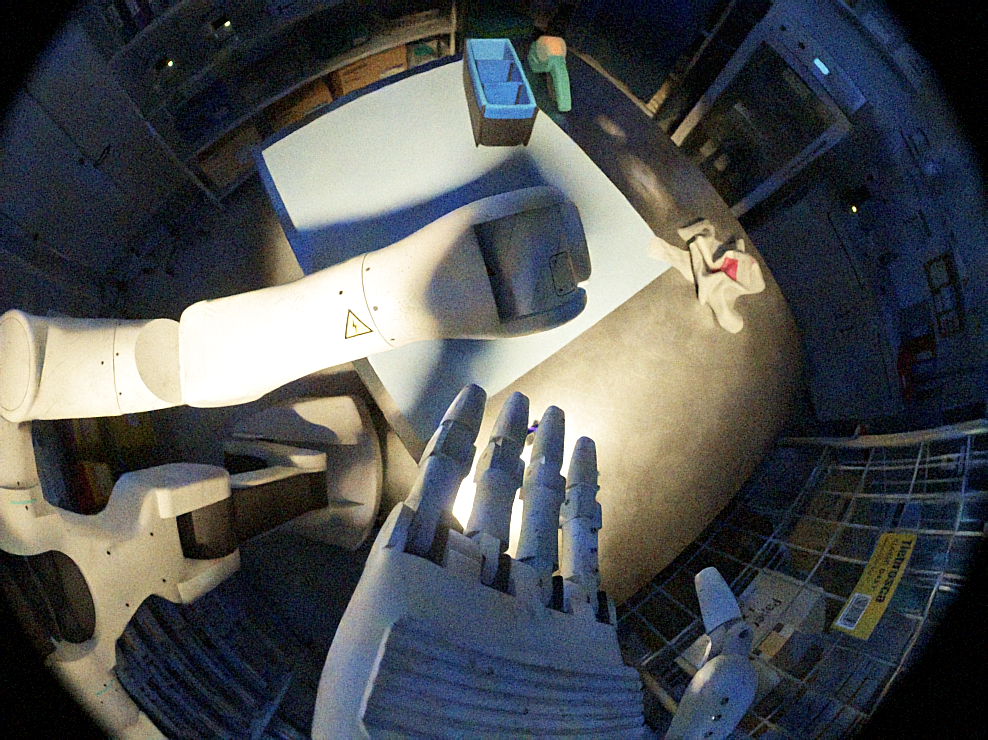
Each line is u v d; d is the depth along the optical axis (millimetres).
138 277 1349
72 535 100
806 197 1030
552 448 136
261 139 1338
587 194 633
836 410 1354
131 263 1433
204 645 713
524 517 111
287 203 580
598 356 580
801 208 1096
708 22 926
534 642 59
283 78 1100
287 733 511
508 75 583
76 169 567
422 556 70
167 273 1374
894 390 820
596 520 121
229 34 667
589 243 613
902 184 497
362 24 1092
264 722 481
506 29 1559
